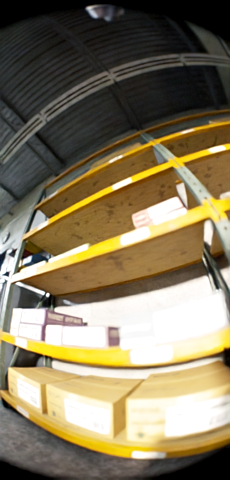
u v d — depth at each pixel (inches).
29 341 20.72
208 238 31.14
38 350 18.83
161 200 33.53
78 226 40.75
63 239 45.35
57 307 45.23
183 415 6.55
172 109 79.38
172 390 11.11
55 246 48.34
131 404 10.48
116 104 82.42
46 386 16.49
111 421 9.20
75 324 31.74
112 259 26.90
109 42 30.54
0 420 7.64
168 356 10.94
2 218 174.01
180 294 28.91
